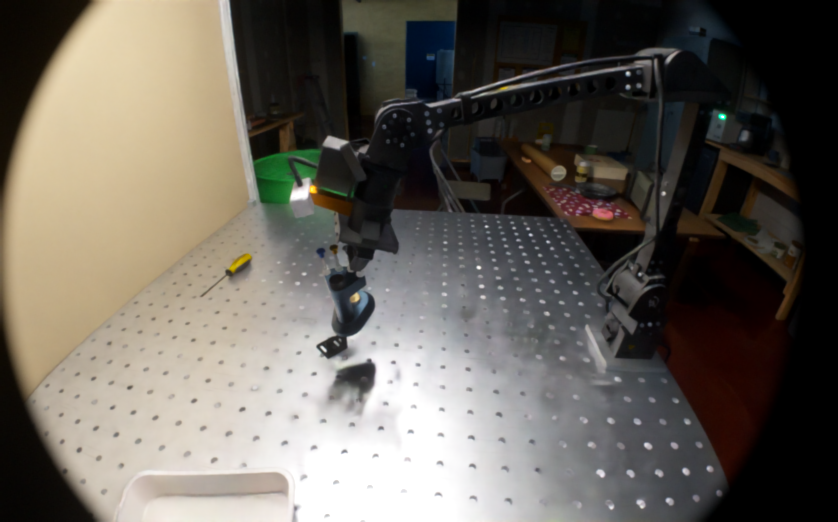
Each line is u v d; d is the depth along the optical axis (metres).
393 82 9.339
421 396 0.633
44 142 0.591
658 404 0.601
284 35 4.553
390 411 0.604
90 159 0.717
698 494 0.441
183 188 1.052
